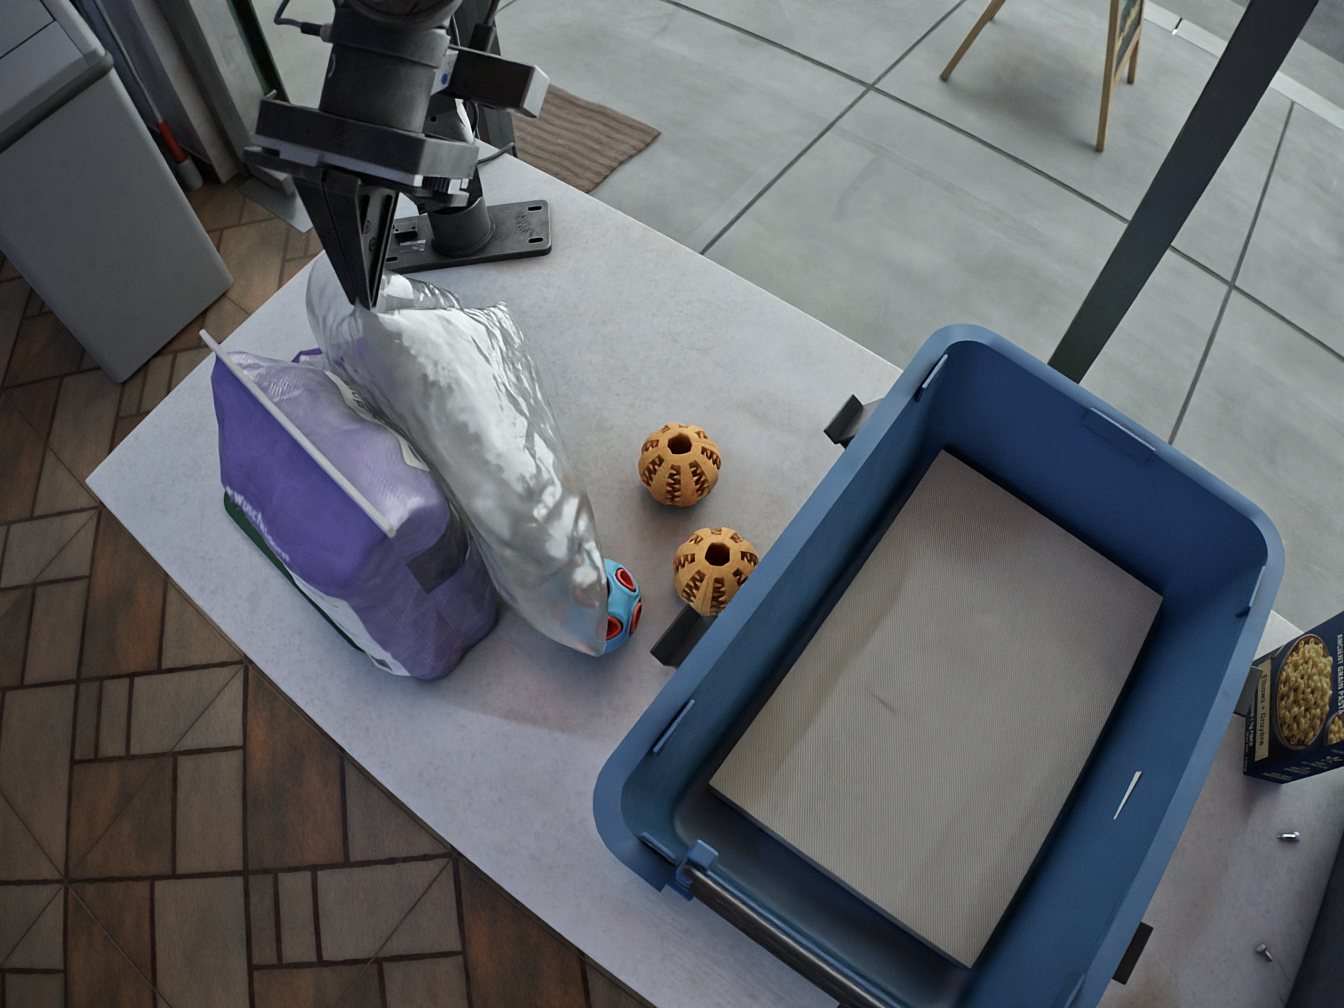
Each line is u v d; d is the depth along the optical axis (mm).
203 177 1894
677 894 598
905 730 624
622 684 667
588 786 631
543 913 589
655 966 575
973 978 565
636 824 520
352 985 1149
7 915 1142
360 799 1277
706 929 587
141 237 1445
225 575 695
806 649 651
